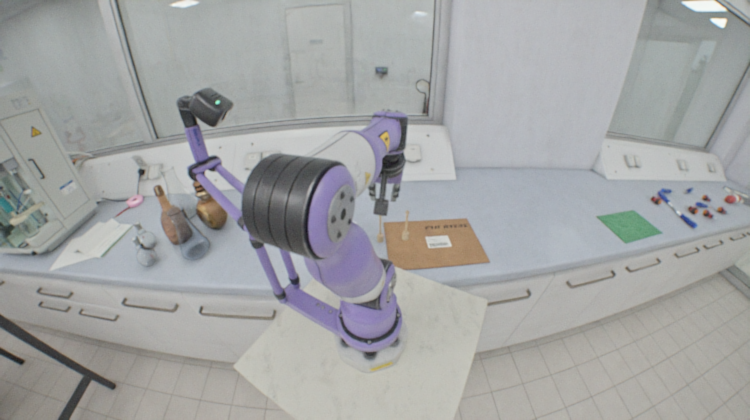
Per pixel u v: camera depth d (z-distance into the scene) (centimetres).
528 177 115.3
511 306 86.0
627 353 108.7
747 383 70.0
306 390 38.7
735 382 73.2
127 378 95.3
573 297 91.0
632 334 118.2
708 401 71.6
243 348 92.7
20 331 51.0
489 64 93.3
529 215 88.8
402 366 43.2
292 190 12.8
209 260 68.7
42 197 59.7
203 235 70.9
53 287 66.2
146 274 61.3
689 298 130.3
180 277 62.1
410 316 52.7
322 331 49.3
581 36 83.9
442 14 93.3
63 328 91.8
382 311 35.6
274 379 39.8
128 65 87.3
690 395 77.5
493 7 79.0
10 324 48.0
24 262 56.7
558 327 110.3
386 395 38.5
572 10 77.4
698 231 75.7
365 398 38.0
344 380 40.8
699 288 135.9
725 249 102.9
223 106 37.9
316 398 37.6
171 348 96.5
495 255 72.0
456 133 111.8
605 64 91.0
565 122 110.0
